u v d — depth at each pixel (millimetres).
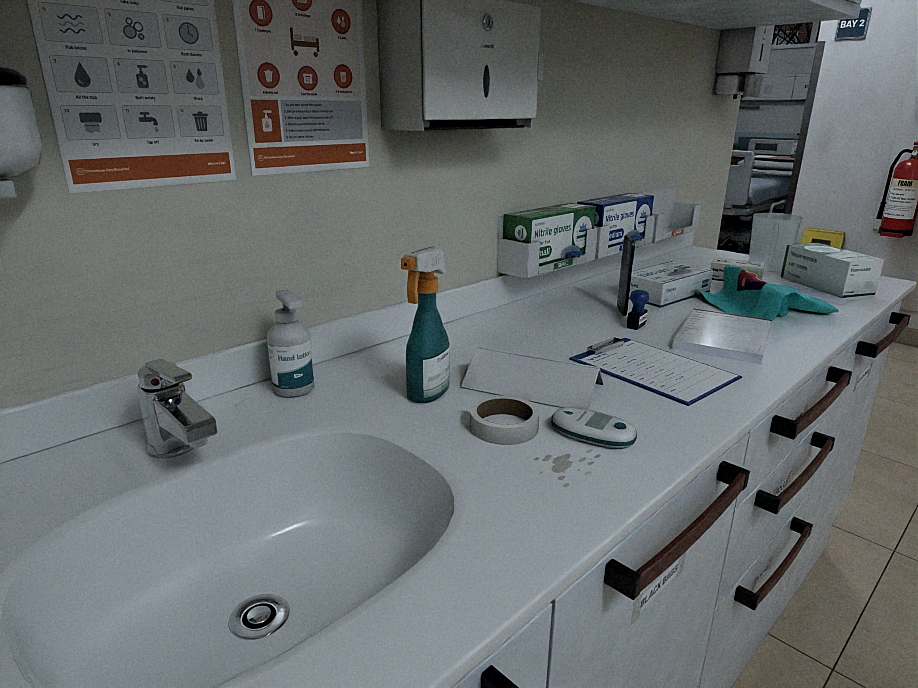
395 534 803
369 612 528
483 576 568
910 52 3145
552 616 621
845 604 1654
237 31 817
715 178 1959
